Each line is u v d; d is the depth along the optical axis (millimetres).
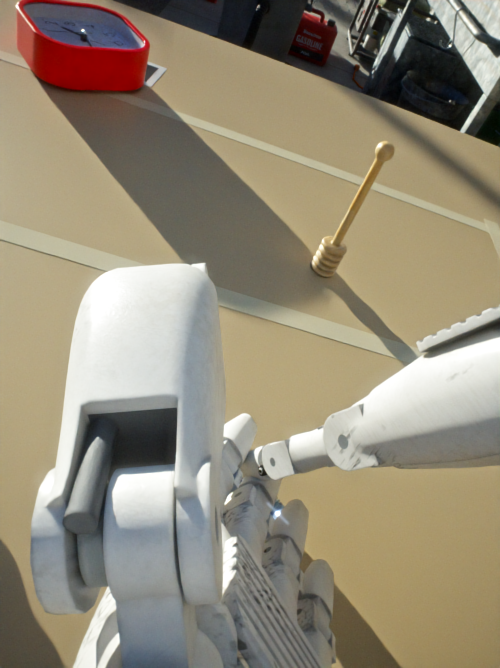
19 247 323
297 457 160
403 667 226
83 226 354
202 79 577
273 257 397
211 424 59
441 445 114
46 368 272
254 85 611
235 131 517
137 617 51
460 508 294
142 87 520
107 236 355
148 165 428
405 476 297
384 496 284
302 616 161
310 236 432
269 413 297
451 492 300
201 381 60
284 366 325
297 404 308
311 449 155
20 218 340
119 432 59
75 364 61
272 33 2273
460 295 444
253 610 77
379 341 369
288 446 164
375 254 445
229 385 302
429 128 702
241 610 70
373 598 243
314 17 2909
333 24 2872
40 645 191
